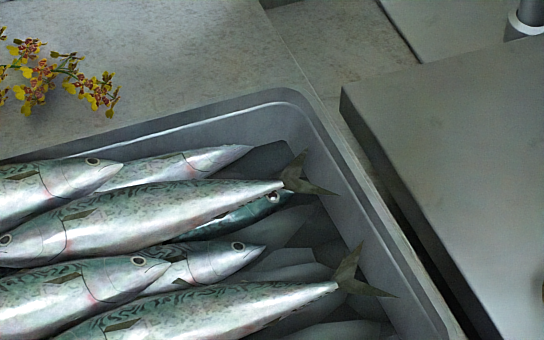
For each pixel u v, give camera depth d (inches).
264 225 48.29
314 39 62.59
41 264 43.62
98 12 57.11
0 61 54.79
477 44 62.29
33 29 56.24
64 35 56.02
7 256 43.36
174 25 56.65
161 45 55.74
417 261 48.10
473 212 49.88
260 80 54.44
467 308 48.20
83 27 56.40
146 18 56.92
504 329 46.13
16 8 57.17
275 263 47.08
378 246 46.02
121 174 47.67
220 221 47.65
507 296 47.15
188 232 47.30
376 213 45.80
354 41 62.59
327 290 43.65
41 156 47.61
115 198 44.54
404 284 44.71
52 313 41.44
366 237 46.70
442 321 42.65
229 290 42.41
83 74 52.57
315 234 48.07
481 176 51.17
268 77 54.58
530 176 51.26
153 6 57.49
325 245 47.73
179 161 48.52
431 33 62.71
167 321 41.08
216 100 49.32
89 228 43.65
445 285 52.66
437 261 49.76
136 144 48.95
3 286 41.87
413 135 52.59
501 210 49.99
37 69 52.51
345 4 64.46
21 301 41.42
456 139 52.52
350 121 54.62
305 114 50.10
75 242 43.48
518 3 64.54
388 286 45.64
